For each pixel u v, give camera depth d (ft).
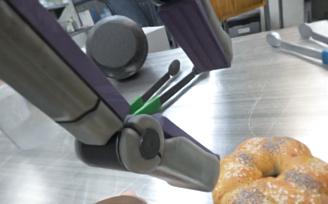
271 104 0.950
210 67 0.310
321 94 0.912
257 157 0.604
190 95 1.248
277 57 1.376
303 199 0.459
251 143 0.650
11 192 0.915
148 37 4.160
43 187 0.885
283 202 0.470
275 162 0.593
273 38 1.509
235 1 4.076
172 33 0.273
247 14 7.539
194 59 0.303
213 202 0.567
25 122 1.618
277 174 0.623
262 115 0.899
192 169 0.195
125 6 12.150
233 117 0.944
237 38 2.012
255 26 7.614
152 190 0.713
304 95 0.940
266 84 1.115
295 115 0.842
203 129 0.928
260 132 0.813
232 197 0.533
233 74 1.336
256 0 4.205
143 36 1.729
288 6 7.797
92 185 0.814
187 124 0.995
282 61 1.304
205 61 0.301
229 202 0.531
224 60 0.293
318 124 0.766
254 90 1.096
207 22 0.247
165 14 0.247
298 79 1.070
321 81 0.998
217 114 0.999
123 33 1.661
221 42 0.276
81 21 12.230
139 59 1.714
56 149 1.131
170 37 15.033
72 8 11.569
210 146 0.822
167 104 1.229
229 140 0.822
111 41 1.667
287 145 0.597
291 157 0.566
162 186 0.716
